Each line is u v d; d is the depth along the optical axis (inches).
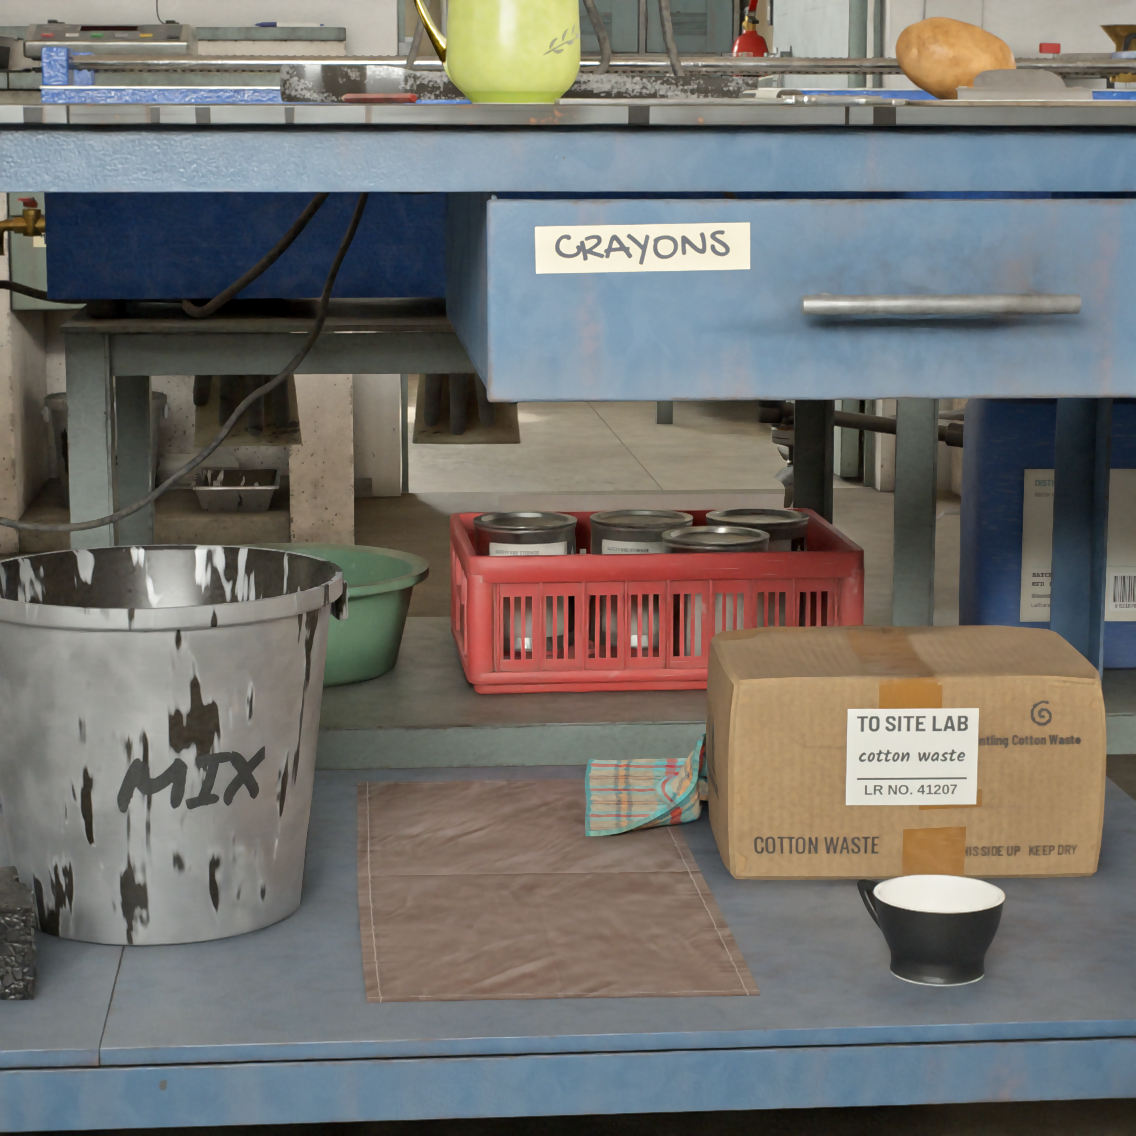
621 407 285.42
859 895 80.87
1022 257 65.47
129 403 120.19
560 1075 68.64
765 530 112.73
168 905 75.59
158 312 103.76
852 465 229.22
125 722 74.02
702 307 64.99
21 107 62.65
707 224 64.64
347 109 63.31
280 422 121.57
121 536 121.17
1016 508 110.06
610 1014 70.27
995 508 110.38
